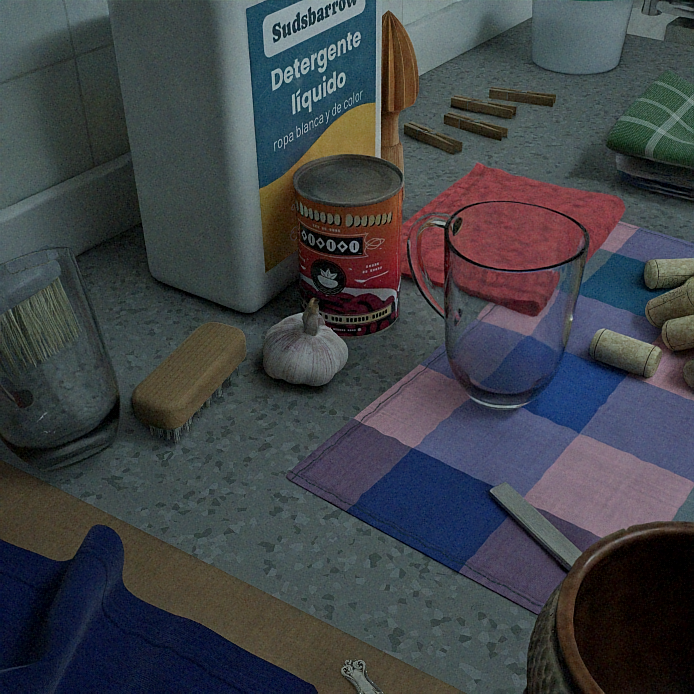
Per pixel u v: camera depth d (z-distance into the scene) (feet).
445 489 1.827
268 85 2.047
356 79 2.340
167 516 1.784
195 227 2.229
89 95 2.485
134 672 1.475
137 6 1.979
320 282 2.167
